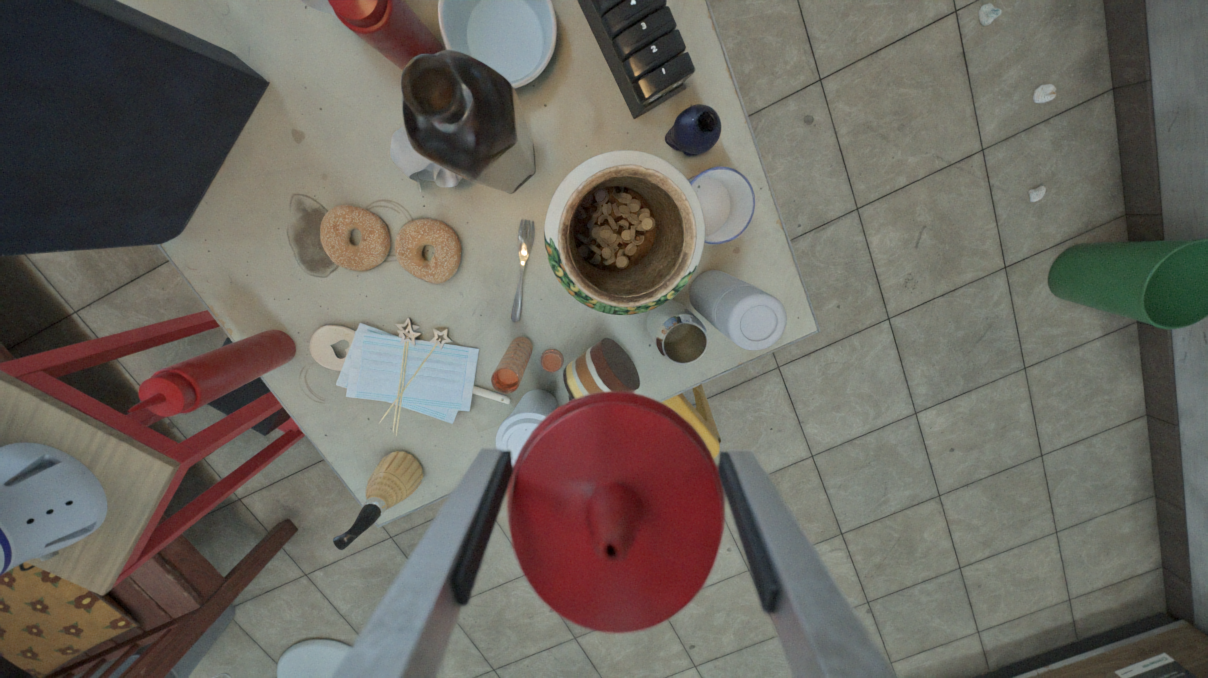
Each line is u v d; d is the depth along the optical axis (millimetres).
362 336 593
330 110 527
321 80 517
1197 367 1336
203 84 446
